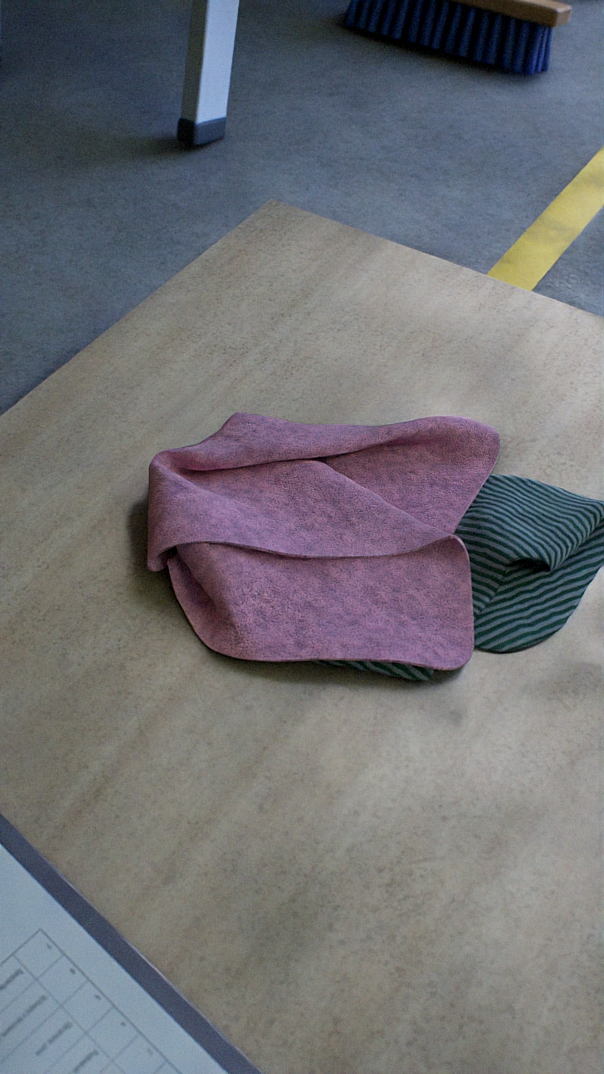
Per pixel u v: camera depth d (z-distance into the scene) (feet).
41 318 3.438
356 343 2.390
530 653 1.838
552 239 3.782
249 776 1.675
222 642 1.817
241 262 2.591
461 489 2.073
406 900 1.544
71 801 1.641
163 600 1.903
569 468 2.138
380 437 2.079
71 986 1.442
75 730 1.724
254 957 1.486
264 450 2.047
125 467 2.121
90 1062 1.377
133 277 3.592
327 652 1.782
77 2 5.103
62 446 2.159
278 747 1.710
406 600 1.880
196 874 1.566
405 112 4.393
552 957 1.491
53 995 1.433
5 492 2.072
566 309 2.488
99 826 1.614
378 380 2.307
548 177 4.068
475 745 1.717
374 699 1.772
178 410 2.234
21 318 3.437
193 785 1.663
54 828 1.610
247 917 1.524
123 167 4.068
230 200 3.920
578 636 1.863
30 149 4.154
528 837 1.612
